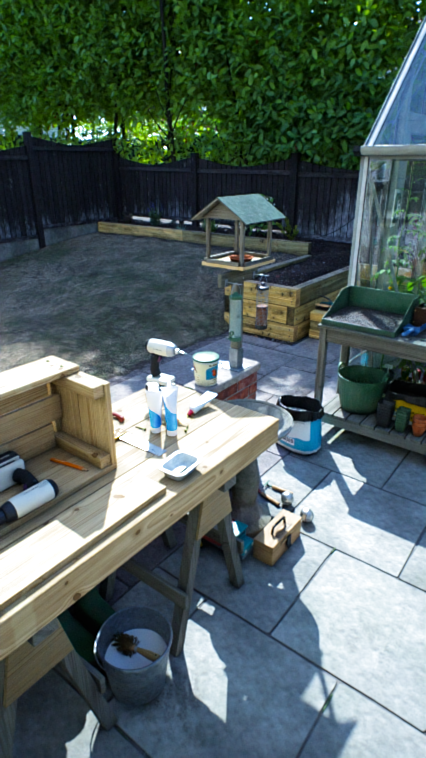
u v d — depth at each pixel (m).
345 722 1.665
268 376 4.589
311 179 7.462
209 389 2.619
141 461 1.631
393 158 3.036
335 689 1.774
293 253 7.365
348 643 1.936
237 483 2.438
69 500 1.445
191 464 1.604
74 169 9.093
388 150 2.949
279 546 2.315
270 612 2.070
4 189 8.157
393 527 2.548
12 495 1.435
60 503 1.432
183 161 8.787
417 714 1.688
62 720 1.673
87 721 1.670
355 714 1.689
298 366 4.812
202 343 5.421
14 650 1.209
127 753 1.579
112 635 1.812
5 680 1.218
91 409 1.551
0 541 1.290
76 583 1.220
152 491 1.450
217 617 2.049
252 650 1.910
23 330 5.515
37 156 8.469
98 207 9.716
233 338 2.586
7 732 1.275
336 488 2.852
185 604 1.806
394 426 3.157
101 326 5.612
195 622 2.027
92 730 1.643
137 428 1.832
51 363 1.565
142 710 1.702
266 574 2.260
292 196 7.681
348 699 1.736
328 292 5.923
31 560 1.201
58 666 1.852
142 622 1.855
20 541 1.289
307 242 7.236
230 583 2.212
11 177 8.203
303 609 2.083
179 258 7.597
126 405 2.005
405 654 1.893
